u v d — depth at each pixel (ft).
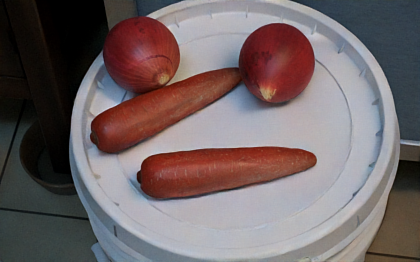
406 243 4.812
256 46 3.427
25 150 5.016
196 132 3.528
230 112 3.564
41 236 4.915
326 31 3.692
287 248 3.220
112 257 3.567
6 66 4.495
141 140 3.466
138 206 3.388
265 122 3.537
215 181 3.324
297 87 3.446
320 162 3.444
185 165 3.306
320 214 3.343
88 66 5.427
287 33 3.440
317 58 3.657
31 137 5.061
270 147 3.371
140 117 3.418
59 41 4.616
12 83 4.576
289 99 3.491
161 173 3.296
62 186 4.874
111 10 4.134
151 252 3.292
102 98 3.619
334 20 3.682
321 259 3.308
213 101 3.591
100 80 3.643
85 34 5.539
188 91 3.491
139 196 3.407
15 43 4.345
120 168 3.466
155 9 4.121
